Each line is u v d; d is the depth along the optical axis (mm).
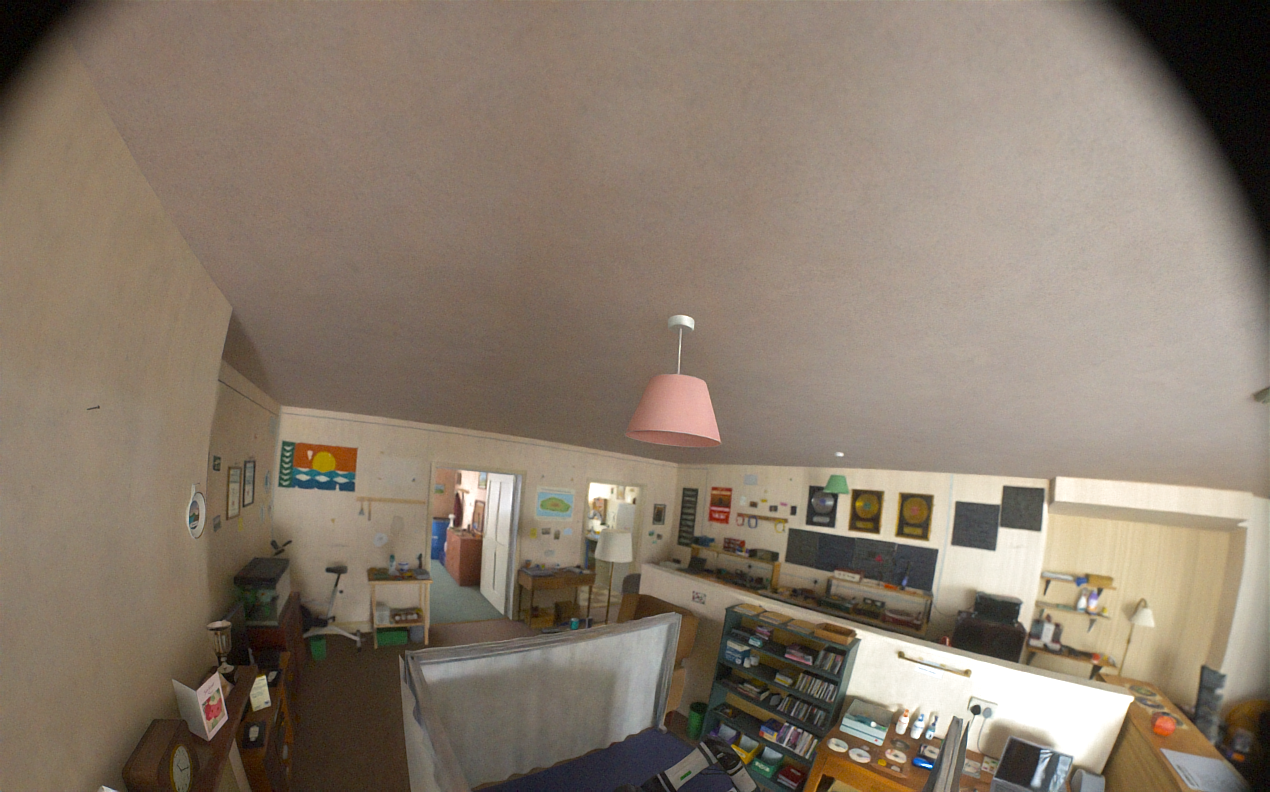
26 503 209
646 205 587
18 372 168
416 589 4076
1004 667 1146
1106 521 1777
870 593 3714
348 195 529
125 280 359
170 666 633
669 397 988
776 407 1931
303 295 928
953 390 1103
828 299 787
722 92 319
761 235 614
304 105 300
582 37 261
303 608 3066
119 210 270
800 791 1808
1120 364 465
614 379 1823
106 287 312
